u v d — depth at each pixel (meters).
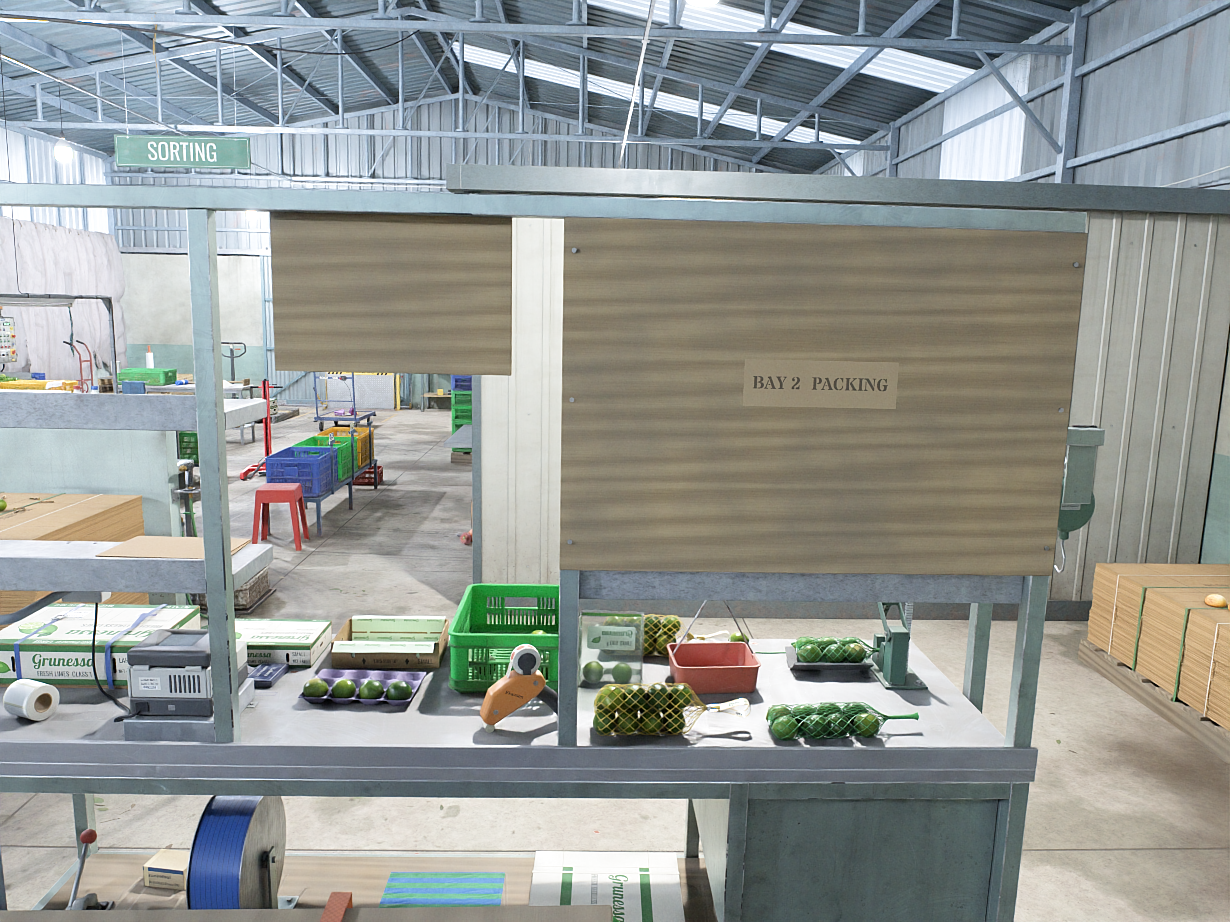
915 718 2.074
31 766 1.833
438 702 2.170
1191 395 5.311
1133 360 5.264
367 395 15.864
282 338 1.759
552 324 5.125
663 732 2.043
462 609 2.386
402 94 11.223
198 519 7.583
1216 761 3.767
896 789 1.908
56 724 2.000
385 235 1.733
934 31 8.504
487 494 5.275
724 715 2.137
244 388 11.556
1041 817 3.317
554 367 5.165
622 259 1.707
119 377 11.423
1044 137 7.278
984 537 1.823
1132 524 5.439
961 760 1.900
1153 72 6.272
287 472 7.067
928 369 1.762
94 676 2.161
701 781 1.888
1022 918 2.748
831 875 1.990
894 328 1.746
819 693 2.274
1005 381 1.771
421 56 13.520
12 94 11.898
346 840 3.076
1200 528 5.458
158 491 4.784
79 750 1.831
